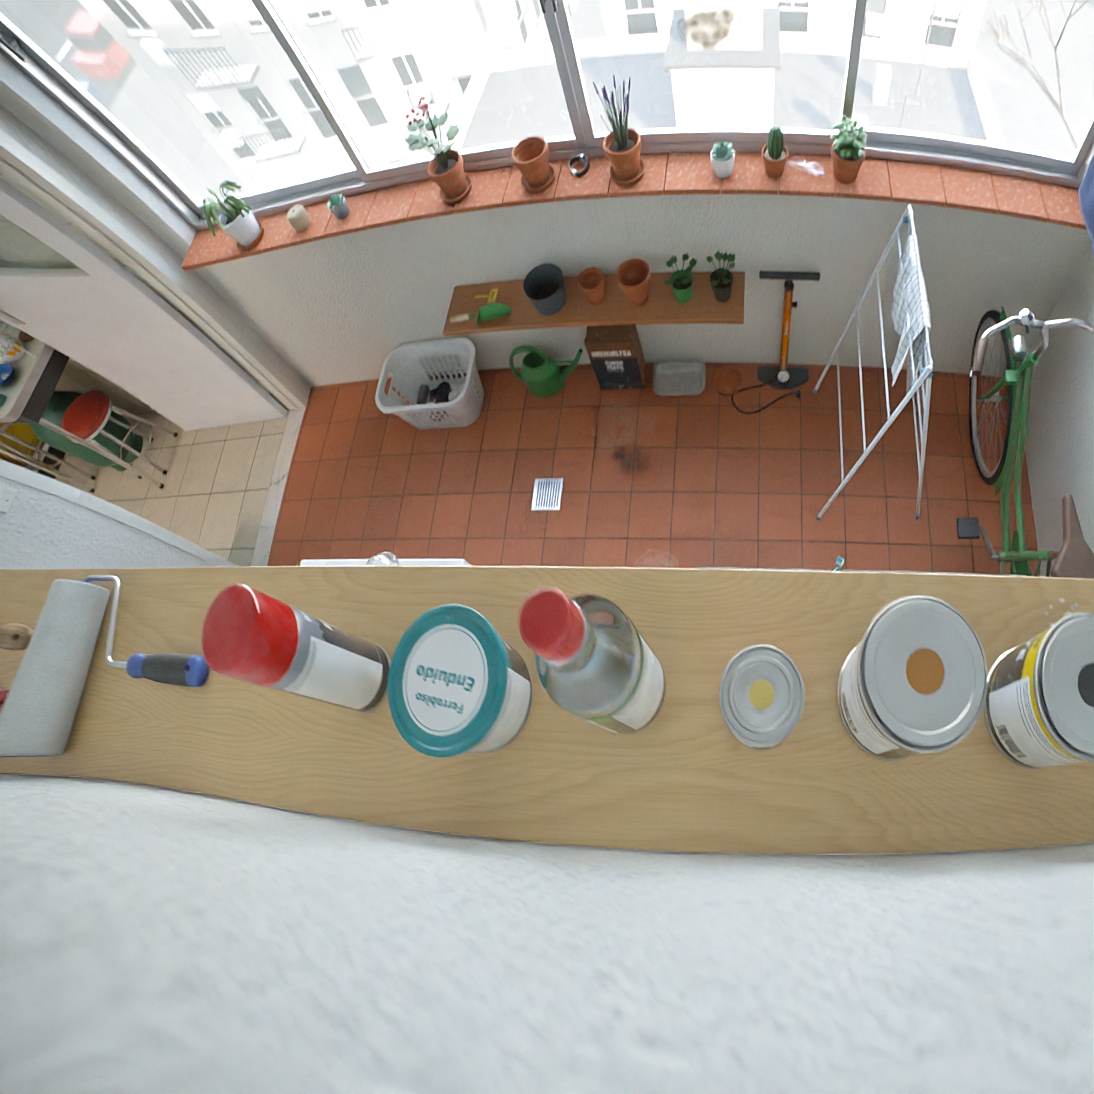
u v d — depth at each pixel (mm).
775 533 2591
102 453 2338
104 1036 88
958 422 2735
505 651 500
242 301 2167
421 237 2021
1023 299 2308
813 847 526
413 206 1821
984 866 431
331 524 2615
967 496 2637
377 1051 102
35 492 1471
